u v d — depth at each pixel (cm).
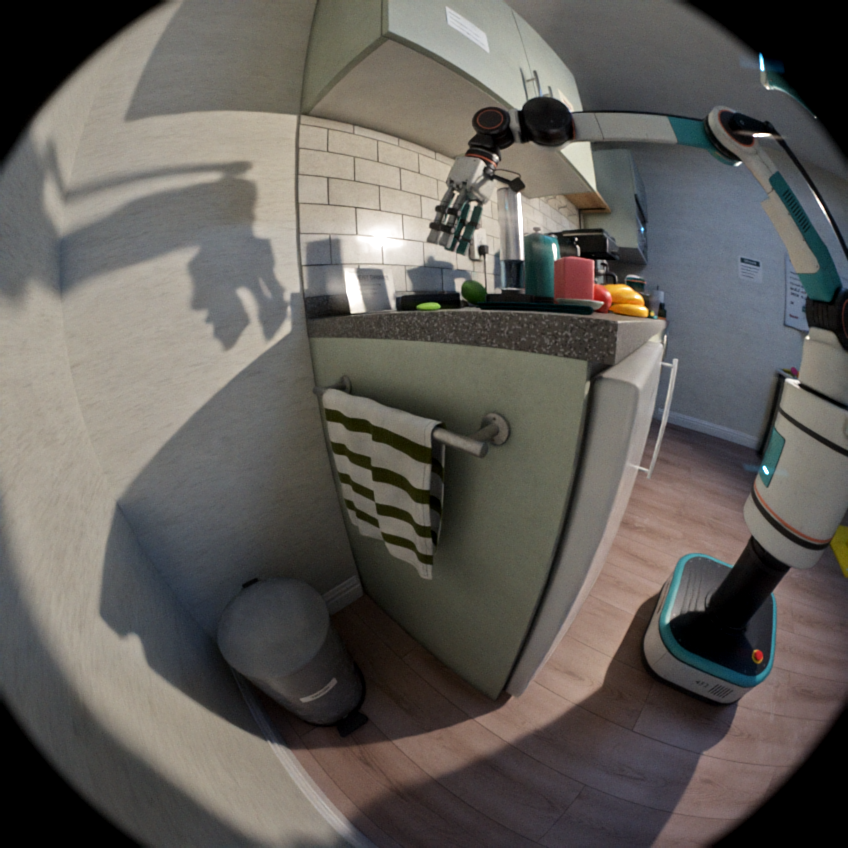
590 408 28.3
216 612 59.2
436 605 60.2
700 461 155.4
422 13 17.4
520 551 37.1
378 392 49.2
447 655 67.2
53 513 15.7
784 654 29.2
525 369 28.9
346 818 27.0
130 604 26.9
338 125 47.0
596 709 49.8
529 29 33.3
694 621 49.5
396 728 53.2
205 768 14.0
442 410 39.6
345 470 53.0
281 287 55.6
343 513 82.0
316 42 26.1
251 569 65.7
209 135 30.0
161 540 47.3
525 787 34.0
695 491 128.3
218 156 34.0
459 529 45.2
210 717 26.9
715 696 31.7
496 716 54.8
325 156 49.1
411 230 73.1
